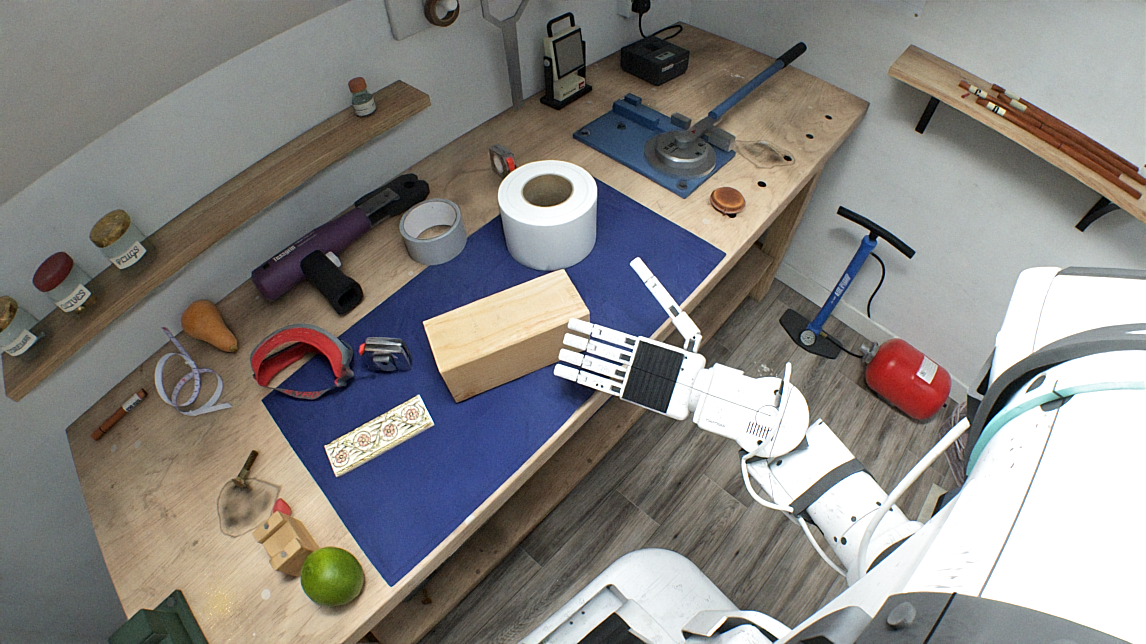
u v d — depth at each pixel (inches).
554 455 48.66
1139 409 2.82
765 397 18.98
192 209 25.63
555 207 28.97
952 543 3.51
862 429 58.94
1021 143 31.49
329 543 22.18
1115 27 25.62
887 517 15.43
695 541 52.26
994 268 46.19
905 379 55.29
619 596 40.03
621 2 43.88
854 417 59.95
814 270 66.97
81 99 15.74
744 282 60.54
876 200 53.03
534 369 27.30
